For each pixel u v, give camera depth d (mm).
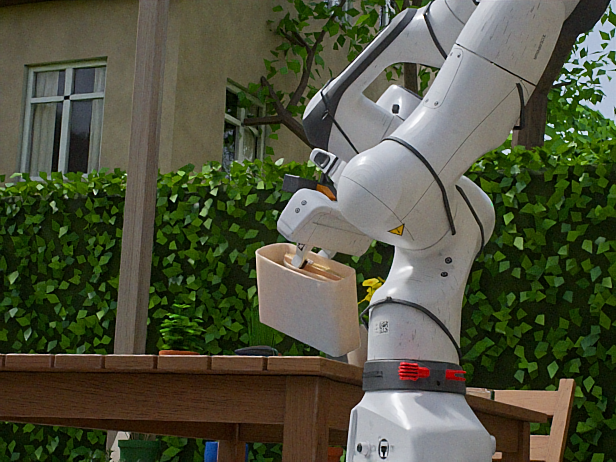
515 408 2610
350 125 1936
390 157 1569
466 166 1595
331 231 2089
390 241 1605
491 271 4211
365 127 1938
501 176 4303
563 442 3282
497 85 1584
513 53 1578
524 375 4151
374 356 1604
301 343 4498
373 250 4423
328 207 2035
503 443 2656
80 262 4927
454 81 1598
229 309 4641
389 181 1553
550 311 4153
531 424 4056
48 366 1923
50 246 4999
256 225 4657
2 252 5108
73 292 4935
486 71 1582
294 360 1772
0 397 2016
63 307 4885
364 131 1937
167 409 1901
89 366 1896
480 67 1584
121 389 1936
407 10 1860
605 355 4018
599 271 4046
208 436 2911
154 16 4312
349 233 2123
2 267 5049
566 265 4096
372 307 1618
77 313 4910
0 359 1958
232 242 4685
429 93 1627
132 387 1930
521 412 2649
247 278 4633
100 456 4720
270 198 4611
